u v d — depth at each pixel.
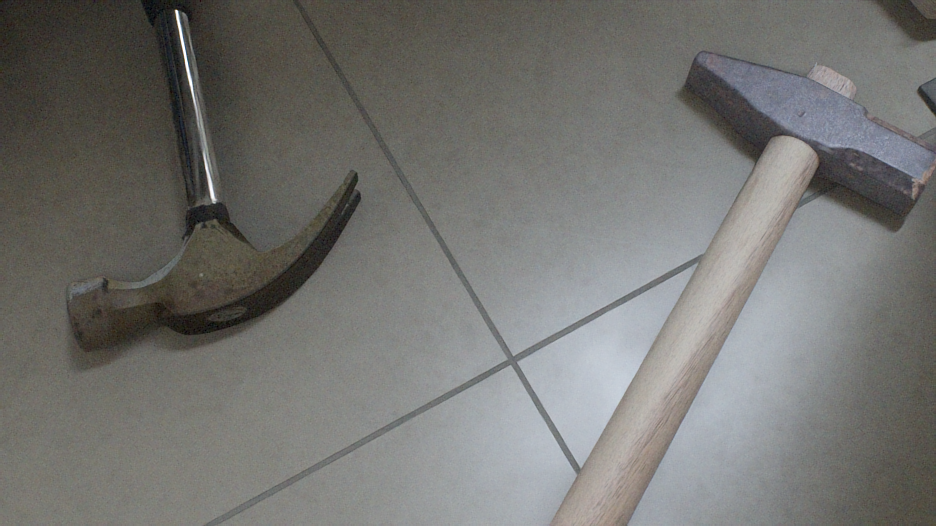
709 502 0.529
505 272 0.565
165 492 0.526
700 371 0.526
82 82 0.597
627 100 0.599
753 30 0.614
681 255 0.570
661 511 0.527
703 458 0.536
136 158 0.583
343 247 0.569
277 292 0.544
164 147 0.585
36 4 0.612
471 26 0.612
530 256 0.569
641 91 0.601
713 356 0.531
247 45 0.606
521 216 0.576
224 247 0.537
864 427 0.542
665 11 0.617
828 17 0.618
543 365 0.550
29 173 0.579
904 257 0.572
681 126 0.594
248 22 0.611
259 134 0.589
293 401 0.542
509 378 0.547
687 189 0.582
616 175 0.584
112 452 0.532
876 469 0.536
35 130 0.587
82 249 0.566
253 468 0.531
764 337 0.556
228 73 0.600
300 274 0.549
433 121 0.593
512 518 0.525
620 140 0.591
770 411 0.544
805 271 0.568
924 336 0.558
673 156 0.588
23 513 0.522
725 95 0.579
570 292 0.563
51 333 0.551
